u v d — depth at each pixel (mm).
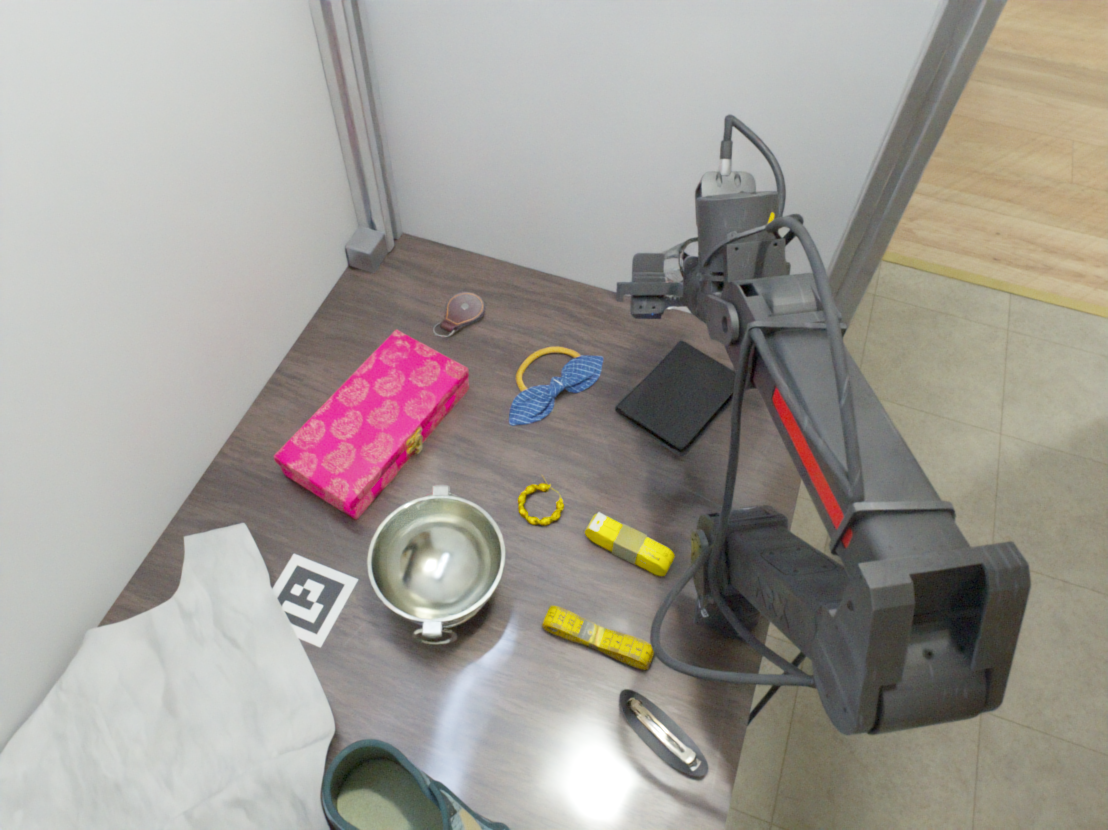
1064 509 1679
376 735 744
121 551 799
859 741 1423
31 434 648
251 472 897
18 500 655
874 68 715
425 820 690
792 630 573
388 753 708
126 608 809
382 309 1030
